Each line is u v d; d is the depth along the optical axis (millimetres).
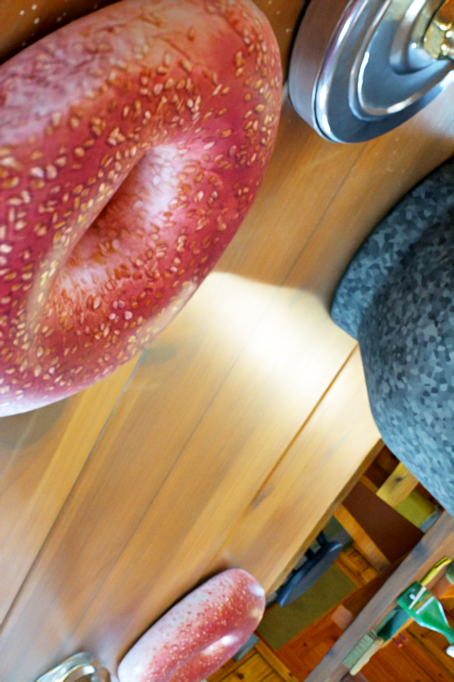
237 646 618
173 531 477
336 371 484
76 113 187
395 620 3382
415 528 3649
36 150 185
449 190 386
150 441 380
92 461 355
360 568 7117
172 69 197
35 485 336
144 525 441
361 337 404
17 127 185
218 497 490
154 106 196
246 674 6166
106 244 230
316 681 3300
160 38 196
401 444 388
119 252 231
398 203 387
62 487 353
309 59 257
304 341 423
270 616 6528
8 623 407
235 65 209
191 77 201
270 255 341
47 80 188
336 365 477
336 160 326
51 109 186
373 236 388
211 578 579
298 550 3390
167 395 361
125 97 191
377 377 387
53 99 187
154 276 235
